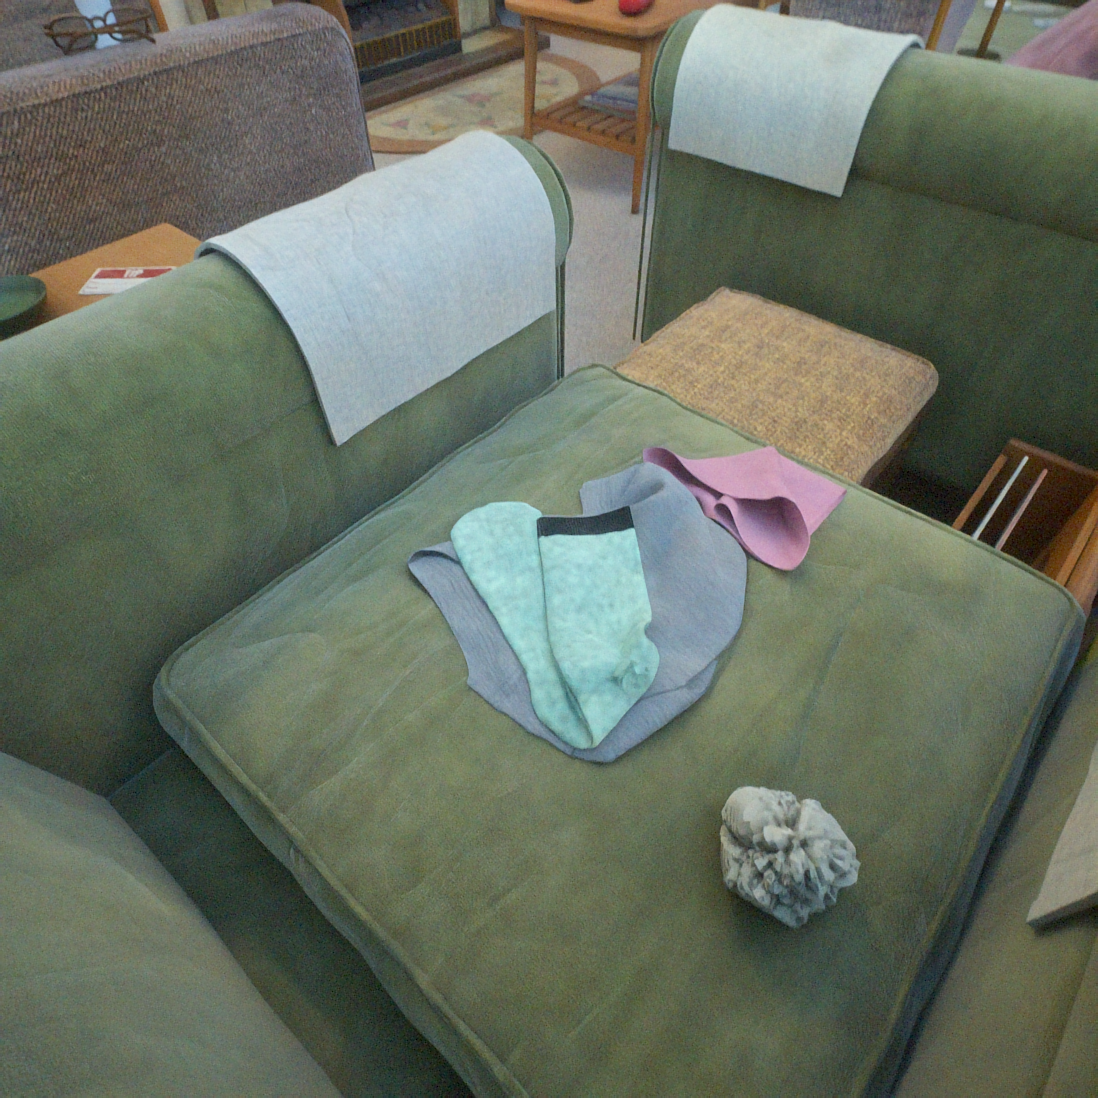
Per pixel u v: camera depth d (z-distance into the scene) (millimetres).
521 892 381
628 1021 343
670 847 394
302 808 420
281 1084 360
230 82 969
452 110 2443
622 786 418
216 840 515
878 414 810
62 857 381
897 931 369
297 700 459
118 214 941
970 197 776
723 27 867
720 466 581
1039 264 774
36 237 885
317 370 480
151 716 534
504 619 480
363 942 385
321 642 484
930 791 414
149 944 372
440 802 412
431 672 464
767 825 347
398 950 372
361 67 2489
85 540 425
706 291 1085
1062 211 726
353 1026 439
